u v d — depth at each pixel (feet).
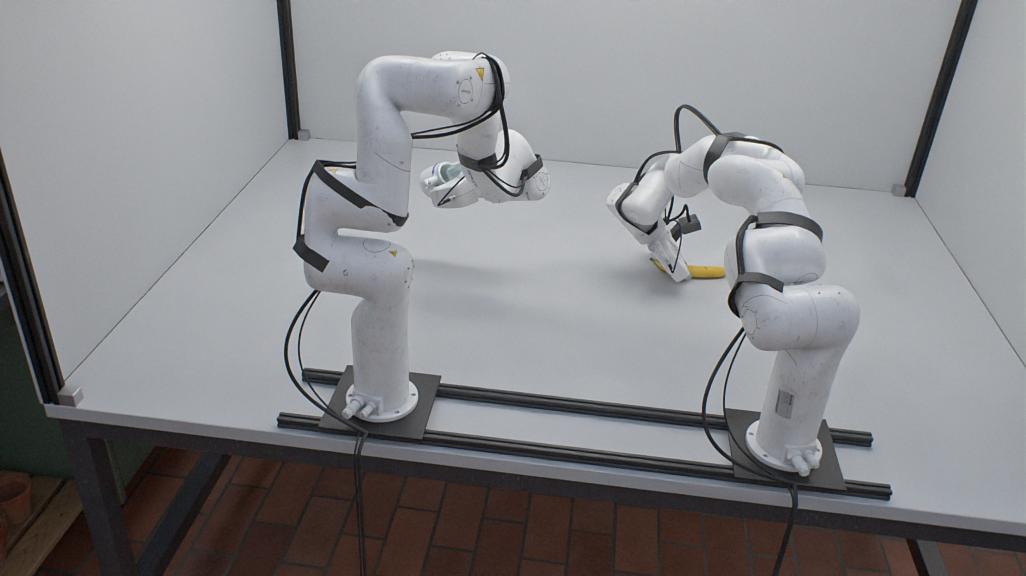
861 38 7.491
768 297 4.223
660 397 5.318
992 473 4.876
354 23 7.959
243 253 6.573
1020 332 5.906
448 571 7.220
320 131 8.552
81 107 5.050
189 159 6.475
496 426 5.010
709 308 6.229
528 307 6.121
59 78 4.816
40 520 6.634
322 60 8.176
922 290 6.603
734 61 7.721
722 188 4.854
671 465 4.705
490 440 4.817
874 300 6.440
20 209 4.602
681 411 5.105
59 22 4.764
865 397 5.420
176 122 6.214
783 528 7.819
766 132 8.016
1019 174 6.149
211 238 6.748
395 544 7.439
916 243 7.274
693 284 6.509
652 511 7.919
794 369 4.446
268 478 8.035
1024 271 5.938
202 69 6.532
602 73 7.919
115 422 4.985
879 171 8.076
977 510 4.621
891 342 5.968
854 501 4.633
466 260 6.650
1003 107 6.497
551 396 5.166
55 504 6.779
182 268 6.342
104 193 5.385
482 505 7.875
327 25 7.999
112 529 5.542
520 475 4.862
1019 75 6.301
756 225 4.579
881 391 5.482
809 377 4.415
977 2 7.145
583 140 8.270
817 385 4.436
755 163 4.704
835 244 7.185
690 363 5.639
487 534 7.583
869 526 4.744
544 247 6.891
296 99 8.369
